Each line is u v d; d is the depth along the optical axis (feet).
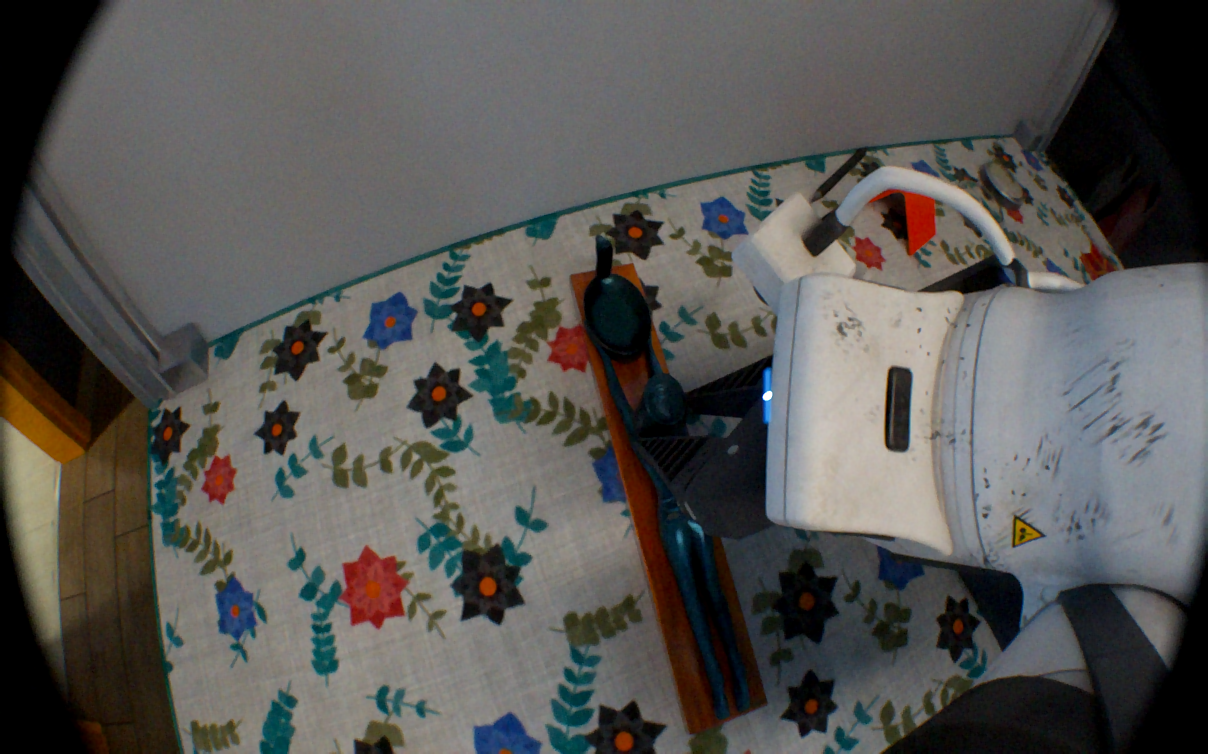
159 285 1.097
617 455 1.241
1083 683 0.226
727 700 1.000
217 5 0.690
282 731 0.938
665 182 1.681
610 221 1.603
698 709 1.008
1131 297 0.305
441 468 1.248
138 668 2.892
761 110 1.560
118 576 3.187
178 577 1.049
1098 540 0.319
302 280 1.369
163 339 1.210
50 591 2.930
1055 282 0.476
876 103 1.694
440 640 1.079
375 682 1.022
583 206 1.624
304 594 1.086
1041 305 0.416
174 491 1.145
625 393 1.307
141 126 0.768
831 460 0.446
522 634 1.101
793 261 0.605
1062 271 1.748
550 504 1.231
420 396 1.323
